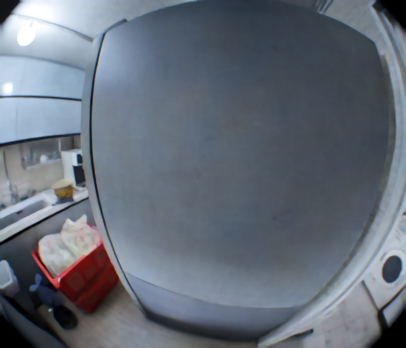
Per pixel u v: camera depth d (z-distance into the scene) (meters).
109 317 0.616
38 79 0.558
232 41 0.205
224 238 0.308
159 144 0.292
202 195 0.295
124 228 0.392
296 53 0.179
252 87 0.222
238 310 0.386
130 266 0.455
